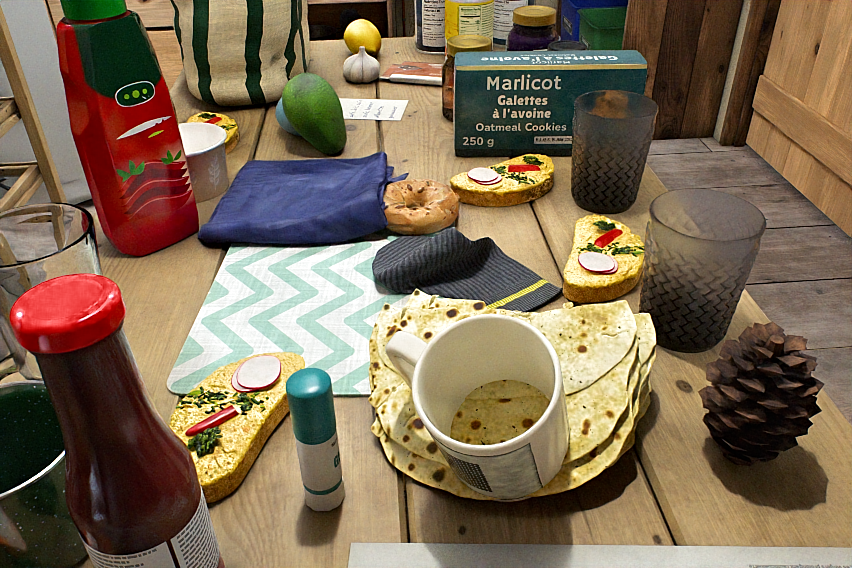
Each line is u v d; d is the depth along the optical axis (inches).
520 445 14.47
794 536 16.43
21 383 16.54
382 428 18.79
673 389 20.49
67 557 15.73
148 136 25.01
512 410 18.01
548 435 15.05
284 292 24.62
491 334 16.64
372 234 27.73
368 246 27.01
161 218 26.57
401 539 16.57
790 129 94.04
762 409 16.70
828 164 86.55
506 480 15.89
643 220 28.45
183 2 36.02
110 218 25.93
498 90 31.71
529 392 18.10
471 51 34.85
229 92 38.13
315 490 16.77
